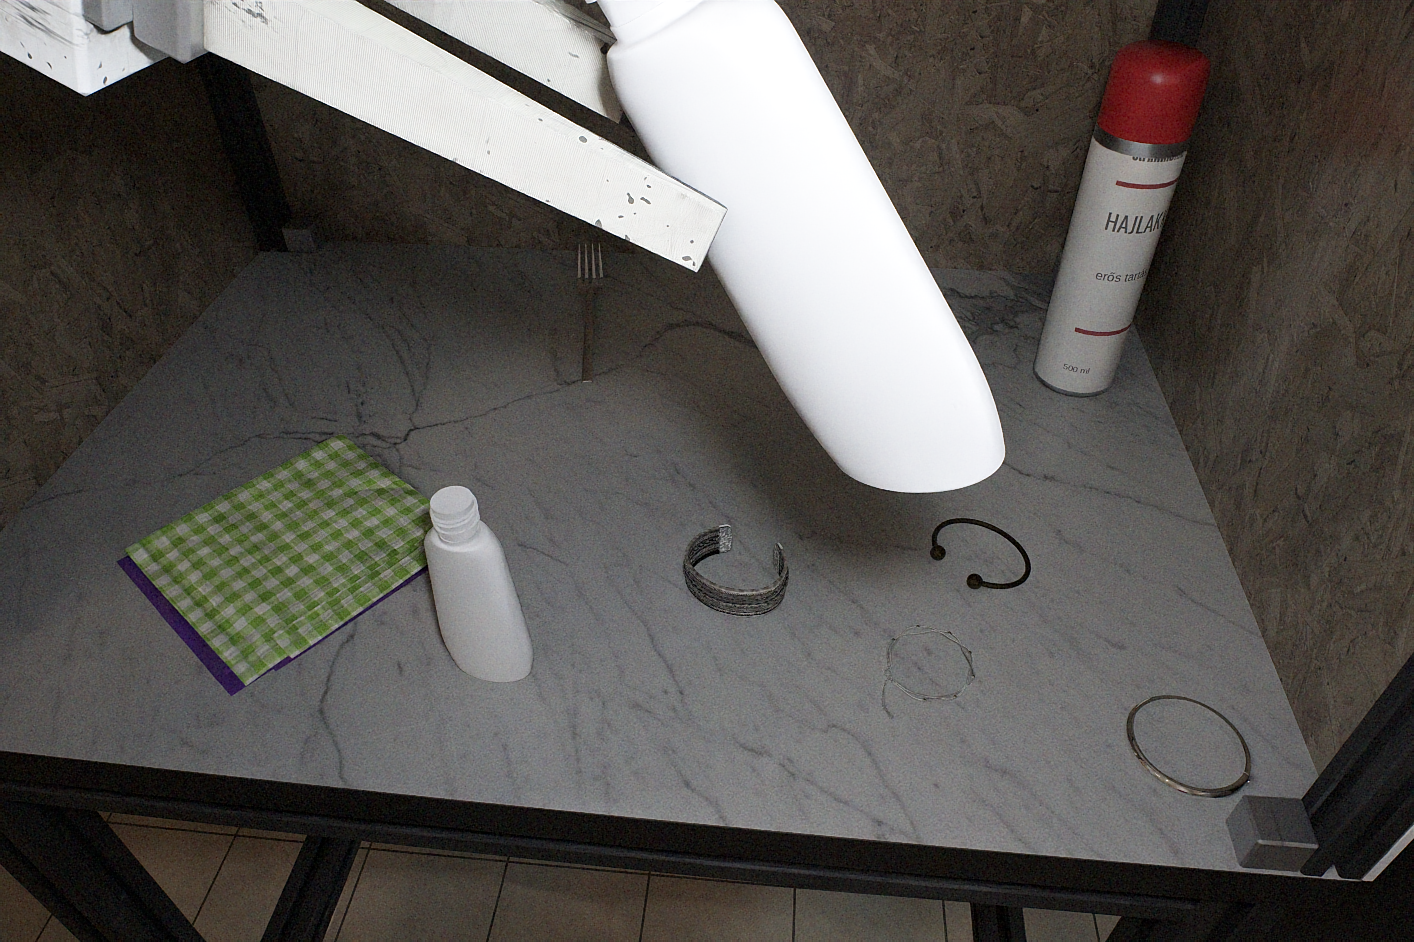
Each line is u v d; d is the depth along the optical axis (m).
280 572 0.624
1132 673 0.570
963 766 0.524
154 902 0.772
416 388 0.790
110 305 0.761
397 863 1.331
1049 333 0.764
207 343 0.843
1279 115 0.608
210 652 0.583
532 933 1.258
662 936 1.255
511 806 0.510
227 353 0.831
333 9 0.170
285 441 0.739
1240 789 0.505
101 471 0.714
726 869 0.551
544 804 0.509
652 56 0.163
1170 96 0.615
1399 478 0.464
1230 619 0.600
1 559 0.646
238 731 0.543
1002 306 0.881
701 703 0.556
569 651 0.585
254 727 0.545
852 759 0.528
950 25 0.788
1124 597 0.615
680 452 0.726
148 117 0.789
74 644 0.590
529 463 0.718
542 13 0.201
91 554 0.649
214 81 0.856
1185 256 0.749
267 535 0.650
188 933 0.820
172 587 0.619
